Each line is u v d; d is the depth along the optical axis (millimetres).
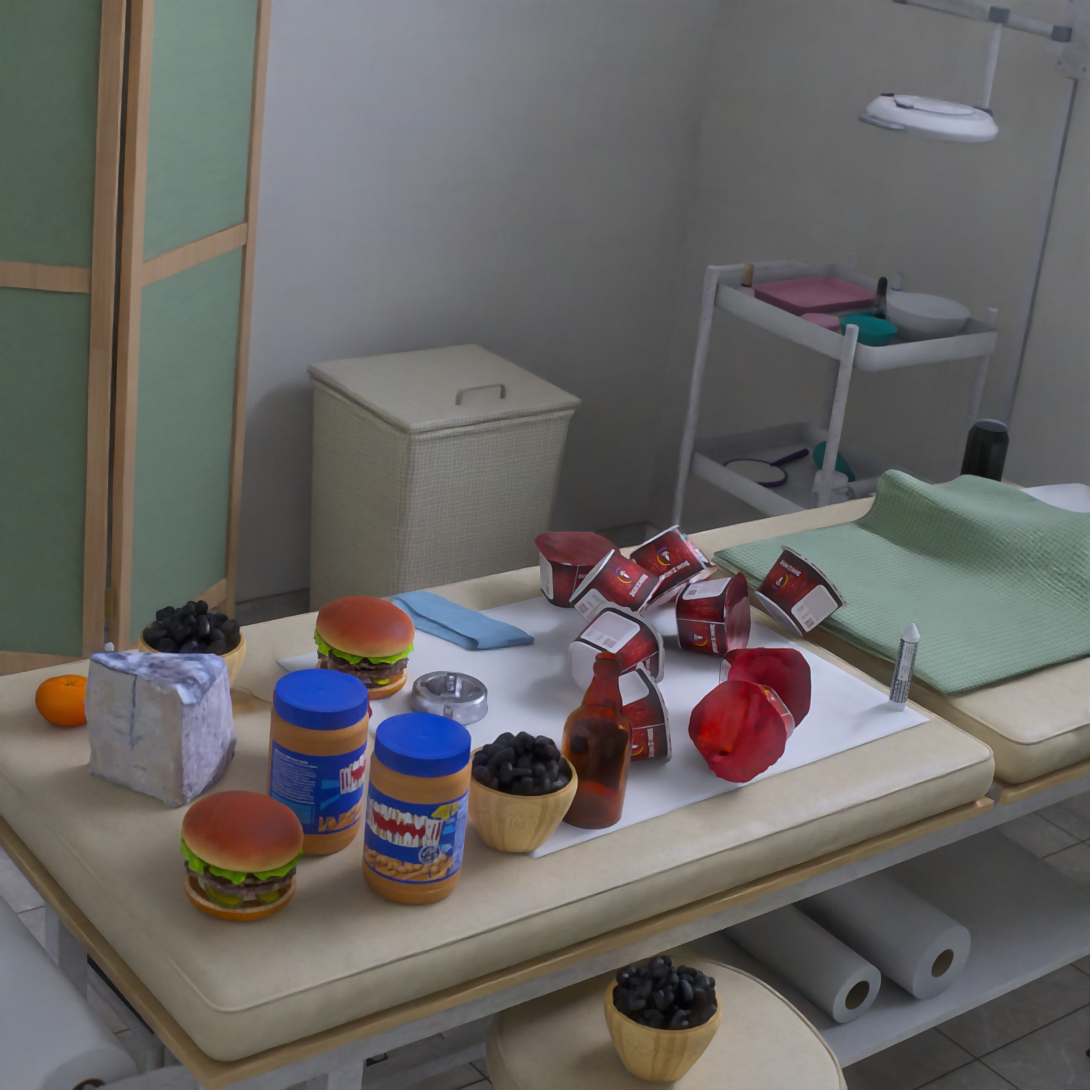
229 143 3323
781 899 2213
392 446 3524
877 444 3920
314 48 3537
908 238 3771
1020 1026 3010
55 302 3106
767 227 4070
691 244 4262
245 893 1841
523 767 1990
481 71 3780
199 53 3155
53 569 3284
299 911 1883
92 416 3177
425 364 3777
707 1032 1954
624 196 4121
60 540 3265
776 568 2570
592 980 2150
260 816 1852
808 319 3436
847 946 2579
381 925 1878
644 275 4239
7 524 3246
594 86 3963
